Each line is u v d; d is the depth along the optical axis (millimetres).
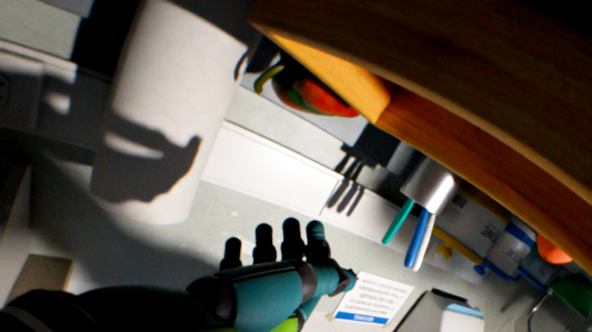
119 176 210
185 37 162
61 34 172
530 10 64
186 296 90
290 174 409
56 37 171
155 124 195
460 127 199
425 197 396
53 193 269
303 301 145
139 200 230
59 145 241
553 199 188
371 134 433
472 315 949
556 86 69
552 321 1363
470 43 74
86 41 190
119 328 69
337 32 88
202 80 193
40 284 274
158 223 257
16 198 214
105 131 191
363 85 179
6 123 169
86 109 220
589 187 74
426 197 396
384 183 537
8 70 143
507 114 77
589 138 70
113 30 198
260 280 114
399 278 764
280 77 215
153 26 150
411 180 401
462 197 460
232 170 362
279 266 126
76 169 270
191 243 429
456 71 79
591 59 63
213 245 452
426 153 215
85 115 224
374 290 742
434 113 203
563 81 68
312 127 399
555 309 1355
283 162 391
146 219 245
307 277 136
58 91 193
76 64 189
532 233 564
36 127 200
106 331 64
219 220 429
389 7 79
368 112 206
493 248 588
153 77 172
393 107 213
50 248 306
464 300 1033
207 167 341
